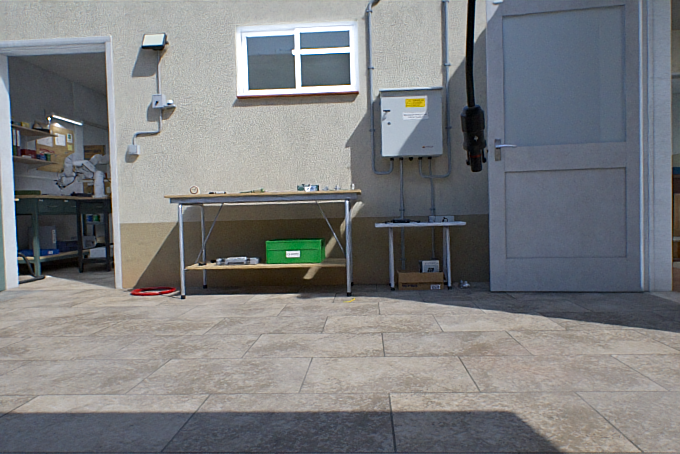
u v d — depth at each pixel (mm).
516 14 3371
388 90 3738
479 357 1977
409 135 3762
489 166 3439
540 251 3413
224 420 1439
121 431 1383
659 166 3303
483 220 3951
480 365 1876
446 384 1684
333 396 1602
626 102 3269
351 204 4004
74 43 4073
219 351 2162
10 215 4313
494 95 3415
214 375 1842
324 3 3960
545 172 3388
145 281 4121
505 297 3263
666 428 1313
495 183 3436
